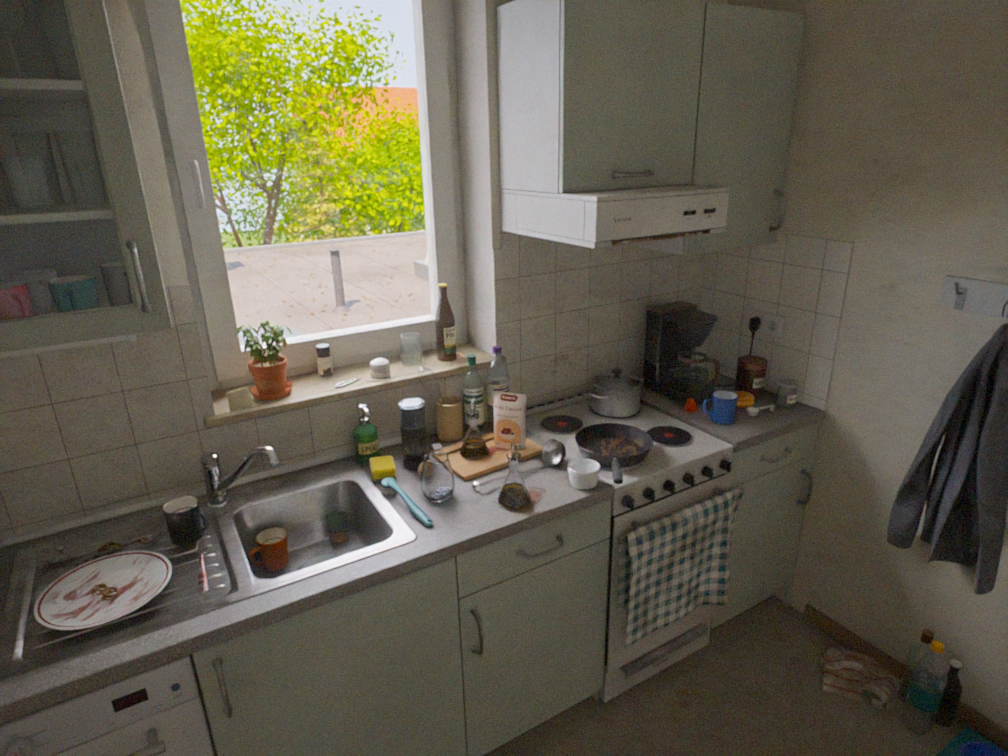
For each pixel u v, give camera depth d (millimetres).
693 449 1996
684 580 1951
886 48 1838
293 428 1866
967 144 1713
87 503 1636
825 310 2154
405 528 1592
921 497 1921
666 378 2418
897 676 2184
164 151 1675
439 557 1520
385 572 1451
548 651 1850
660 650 2113
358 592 1441
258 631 1338
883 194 1925
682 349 2412
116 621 1308
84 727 1209
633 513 1849
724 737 1986
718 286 2527
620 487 1795
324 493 1821
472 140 2016
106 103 1155
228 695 1345
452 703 1705
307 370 2051
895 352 1988
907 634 2139
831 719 2040
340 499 1850
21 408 1502
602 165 1763
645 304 2461
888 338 1998
